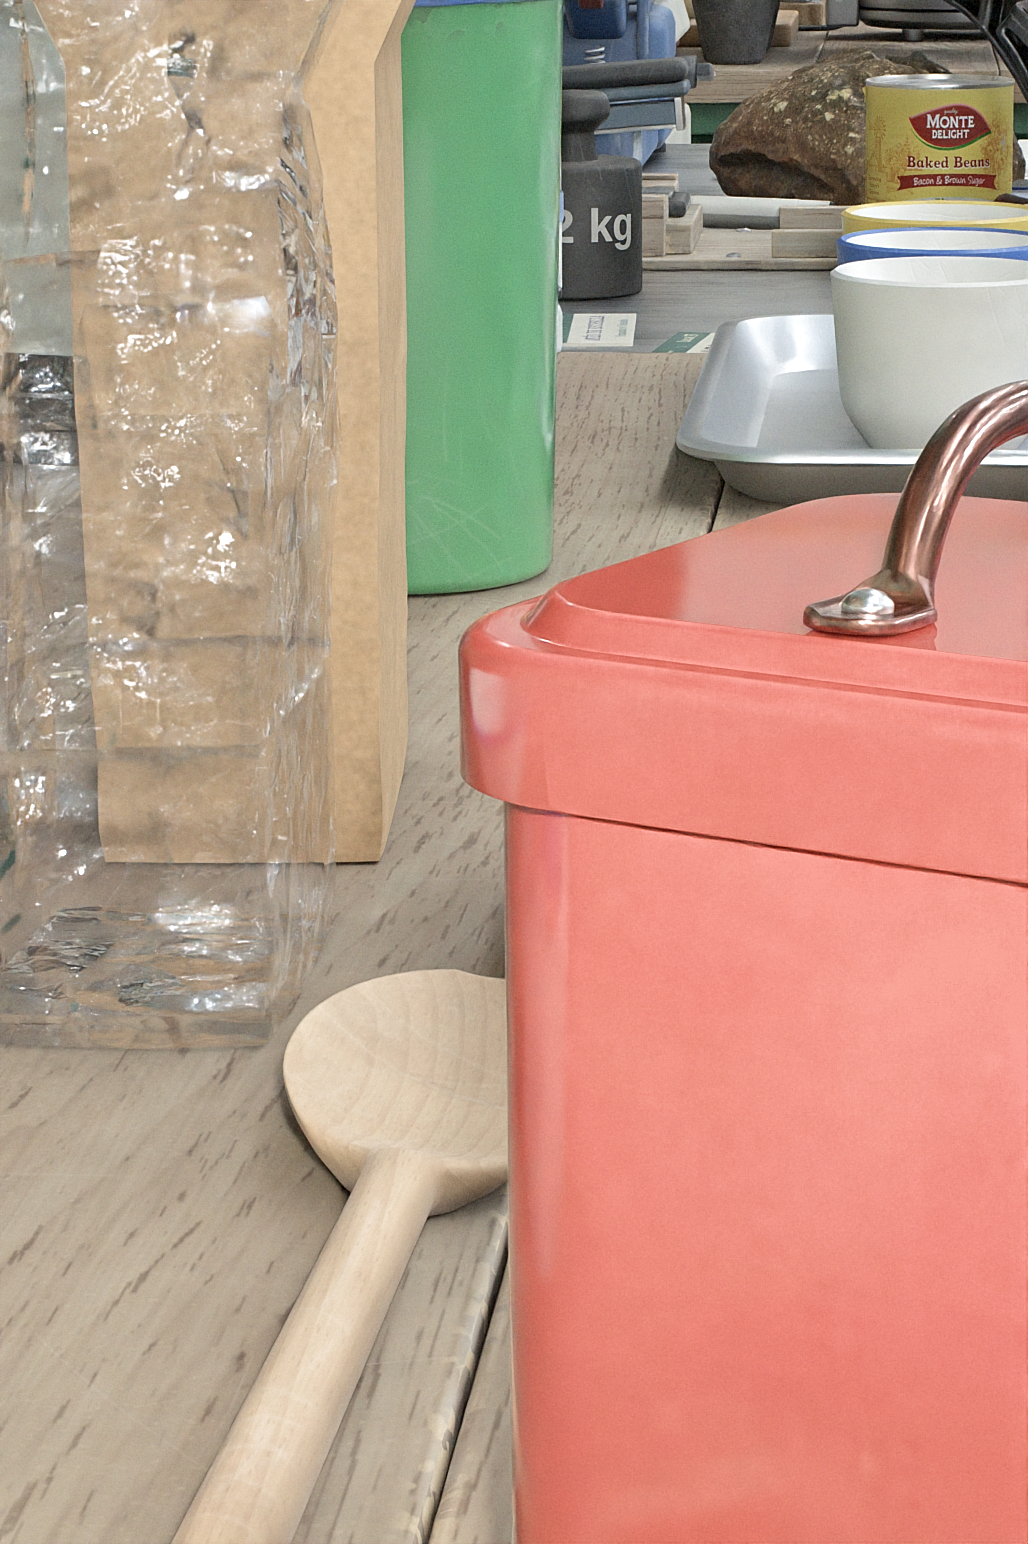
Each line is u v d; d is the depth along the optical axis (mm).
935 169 1905
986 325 1075
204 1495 427
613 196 1896
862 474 1064
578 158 1908
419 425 945
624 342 1747
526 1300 373
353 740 714
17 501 1095
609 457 1157
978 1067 337
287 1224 540
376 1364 491
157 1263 526
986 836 328
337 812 716
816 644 341
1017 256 1154
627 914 353
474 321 942
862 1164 345
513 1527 384
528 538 968
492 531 959
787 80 2306
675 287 1951
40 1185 556
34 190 1139
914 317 1076
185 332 694
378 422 697
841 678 339
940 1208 342
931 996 338
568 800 350
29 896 702
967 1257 342
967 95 1897
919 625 344
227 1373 489
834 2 3865
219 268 691
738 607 355
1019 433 364
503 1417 475
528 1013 364
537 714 350
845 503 406
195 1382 486
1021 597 358
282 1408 448
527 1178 369
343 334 693
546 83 944
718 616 351
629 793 347
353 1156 538
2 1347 498
